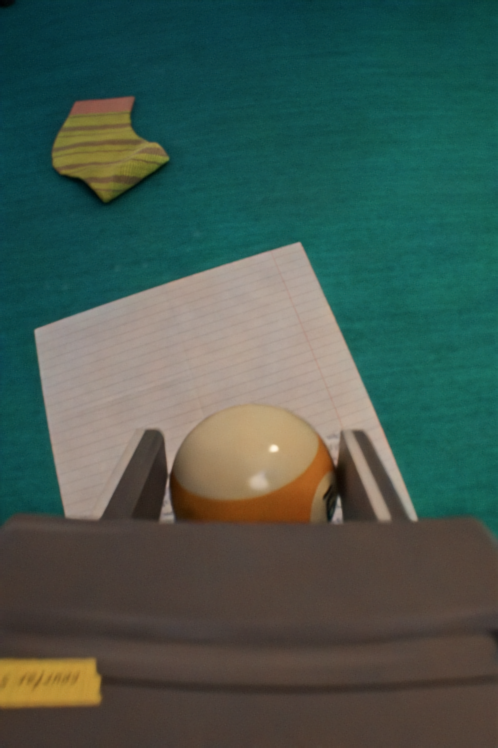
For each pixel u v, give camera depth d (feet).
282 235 1.117
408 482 0.891
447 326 1.001
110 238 1.155
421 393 0.952
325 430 0.940
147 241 1.141
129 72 1.412
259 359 1.006
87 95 1.386
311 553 0.247
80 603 0.212
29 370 1.040
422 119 1.237
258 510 0.406
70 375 1.026
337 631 0.203
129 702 0.174
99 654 0.194
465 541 0.249
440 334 0.996
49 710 0.168
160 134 1.281
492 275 1.039
